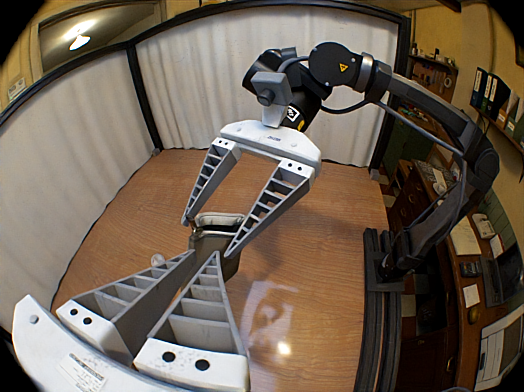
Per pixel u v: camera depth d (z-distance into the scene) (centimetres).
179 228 64.4
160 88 78.0
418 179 109.7
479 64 42.6
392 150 196.4
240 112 81.4
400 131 171.2
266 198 18.9
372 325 35.5
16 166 19.0
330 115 73.7
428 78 133.1
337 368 31.8
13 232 18.3
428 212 93.1
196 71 70.3
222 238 17.3
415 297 111.0
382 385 23.3
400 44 37.7
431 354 46.7
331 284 48.7
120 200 76.5
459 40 53.9
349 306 43.5
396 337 31.6
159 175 88.0
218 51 61.1
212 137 97.1
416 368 51.0
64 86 32.5
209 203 72.6
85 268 49.3
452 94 98.7
